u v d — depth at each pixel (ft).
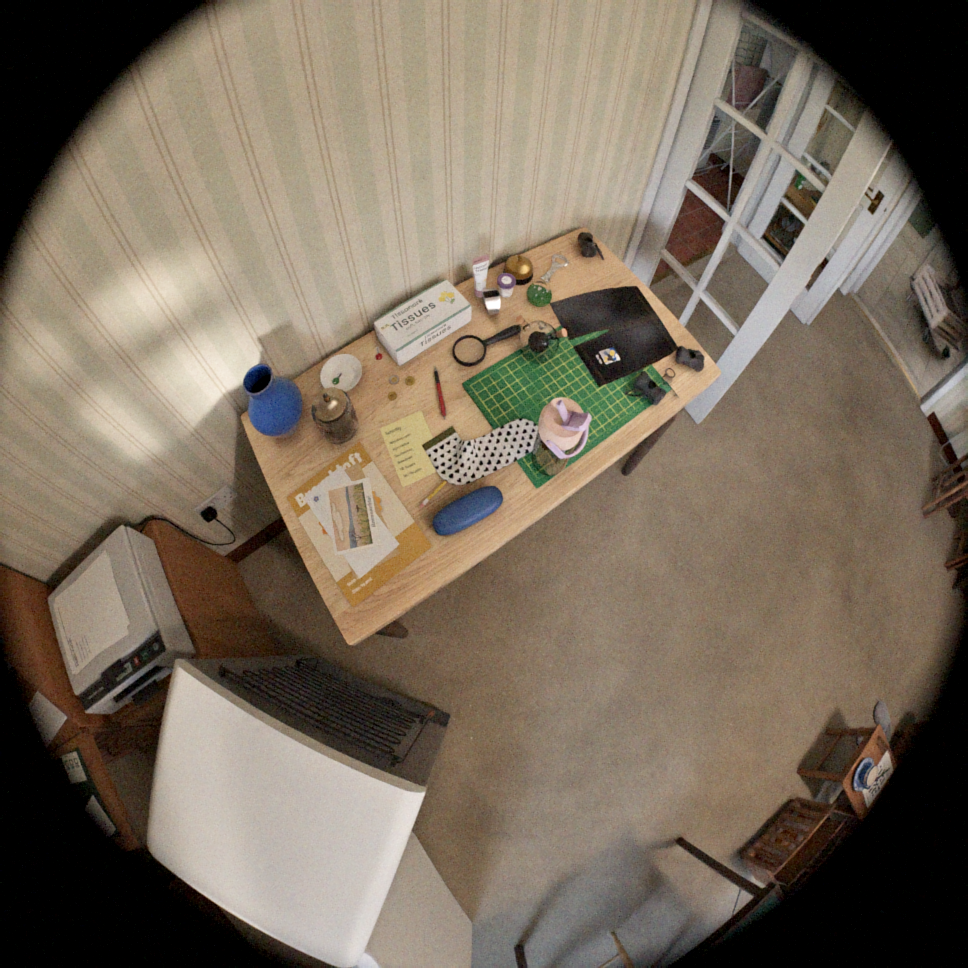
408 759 2.759
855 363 7.113
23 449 2.046
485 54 2.251
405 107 2.346
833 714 4.763
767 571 5.632
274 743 2.225
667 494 6.028
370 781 2.180
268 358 3.416
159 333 2.483
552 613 5.459
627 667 5.212
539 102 2.840
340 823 2.080
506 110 2.772
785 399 6.669
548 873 4.189
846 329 7.440
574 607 5.487
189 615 3.416
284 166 2.211
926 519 5.895
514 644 5.319
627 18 2.335
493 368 3.756
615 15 2.279
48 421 2.133
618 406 3.663
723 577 5.613
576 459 3.490
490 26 2.057
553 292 4.083
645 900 3.925
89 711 2.512
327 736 2.569
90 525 3.128
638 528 5.854
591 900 3.989
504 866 4.238
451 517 3.193
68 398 2.183
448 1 1.768
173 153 1.644
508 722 4.972
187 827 1.952
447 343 3.847
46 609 2.786
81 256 1.635
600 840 4.358
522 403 3.647
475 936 3.771
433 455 3.471
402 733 3.368
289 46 1.561
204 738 2.195
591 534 5.819
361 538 3.226
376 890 1.939
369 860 2.002
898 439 6.520
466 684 5.134
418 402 3.642
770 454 6.289
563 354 3.825
